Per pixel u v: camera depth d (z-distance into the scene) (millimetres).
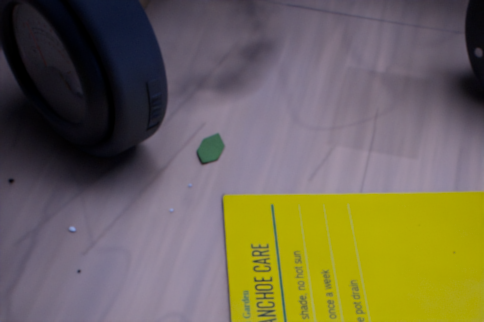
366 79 534
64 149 477
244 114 507
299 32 558
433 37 565
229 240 443
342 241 448
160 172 472
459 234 457
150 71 426
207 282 427
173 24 554
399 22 572
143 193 462
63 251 433
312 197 466
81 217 448
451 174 487
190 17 559
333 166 485
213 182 471
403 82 535
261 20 563
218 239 445
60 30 413
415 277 436
